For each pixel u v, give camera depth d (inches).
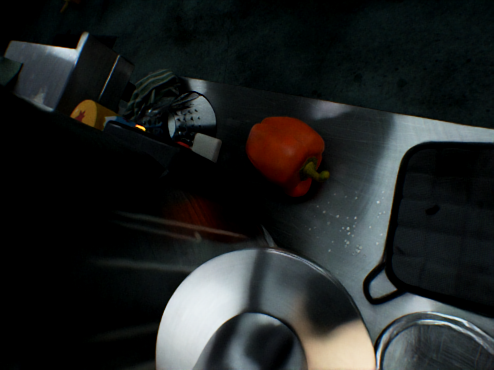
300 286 2.93
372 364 2.69
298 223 13.78
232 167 16.52
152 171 8.43
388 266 11.12
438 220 10.58
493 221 9.81
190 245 7.16
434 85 41.77
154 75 20.30
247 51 61.94
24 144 5.05
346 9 52.16
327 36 52.83
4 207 4.02
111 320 4.54
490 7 40.62
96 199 5.59
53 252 4.23
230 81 62.32
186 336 3.17
